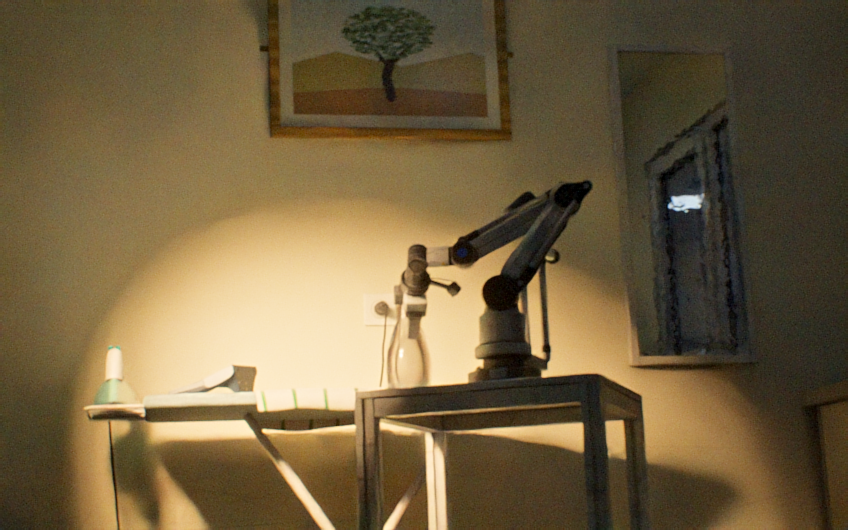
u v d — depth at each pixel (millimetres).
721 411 3788
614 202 3854
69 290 3542
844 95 4048
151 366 3541
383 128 3753
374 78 3788
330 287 3664
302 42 3772
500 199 3797
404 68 3809
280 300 3634
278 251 3659
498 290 2960
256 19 3775
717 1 4035
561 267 3789
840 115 4032
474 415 3197
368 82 3782
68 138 3619
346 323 3653
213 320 3592
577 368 3740
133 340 3546
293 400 3097
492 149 3821
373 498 2757
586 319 3772
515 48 3893
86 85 3656
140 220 3610
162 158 3653
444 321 3701
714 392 3795
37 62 3645
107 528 3444
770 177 3953
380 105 3775
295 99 3736
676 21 3999
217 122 3699
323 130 3722
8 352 3485
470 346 3700
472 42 3860
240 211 3662
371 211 3725
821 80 4044
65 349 3512
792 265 3911
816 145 3999
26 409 3466
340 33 3796
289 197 3693
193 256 3616
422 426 3084
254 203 3673
